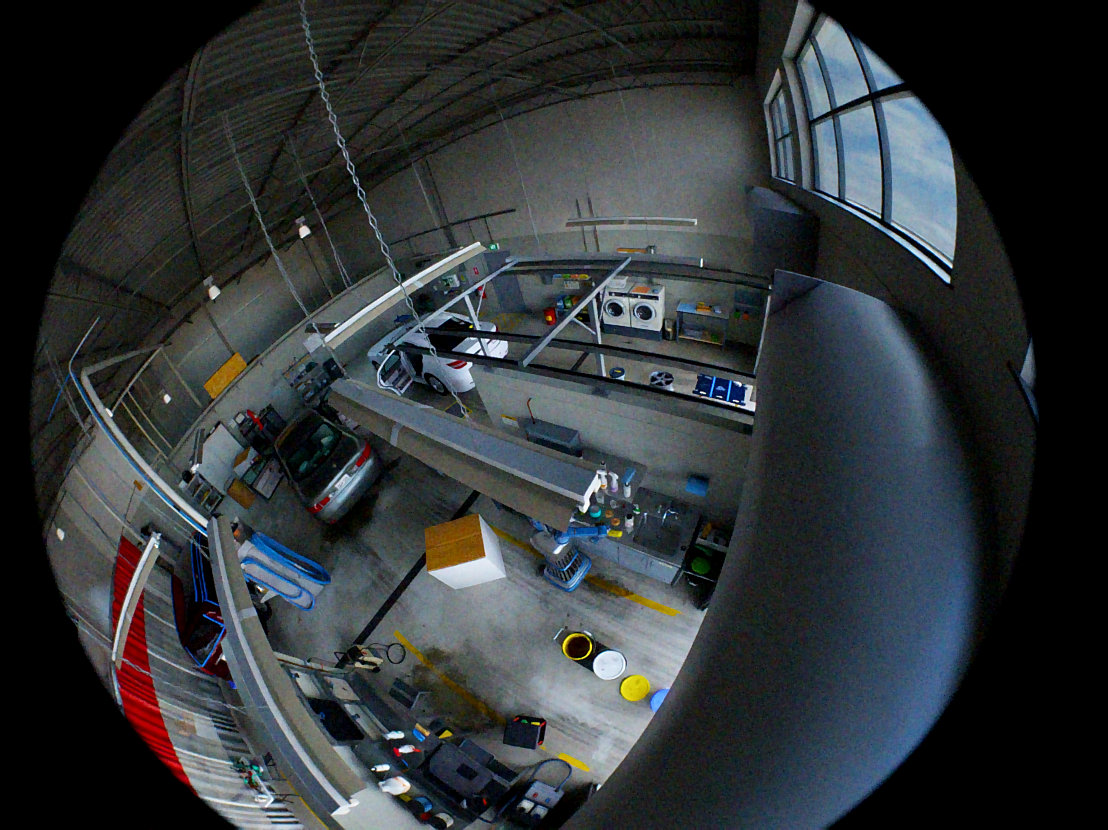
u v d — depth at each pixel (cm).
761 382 78.6
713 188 408.0
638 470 294.9
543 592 358.9
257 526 552.5
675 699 33.0
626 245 606.6
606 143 444.7
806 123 96.4
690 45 143.7
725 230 456.6
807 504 33.9
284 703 64.6
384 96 218.0
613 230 595.3
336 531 498.4
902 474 20.7
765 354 78.3
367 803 74.8
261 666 76.4
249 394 753.5
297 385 893.6
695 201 449.0
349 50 83.2
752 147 299.5
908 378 28.8
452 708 261.3
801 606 24.2
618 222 462.8
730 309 569.8
